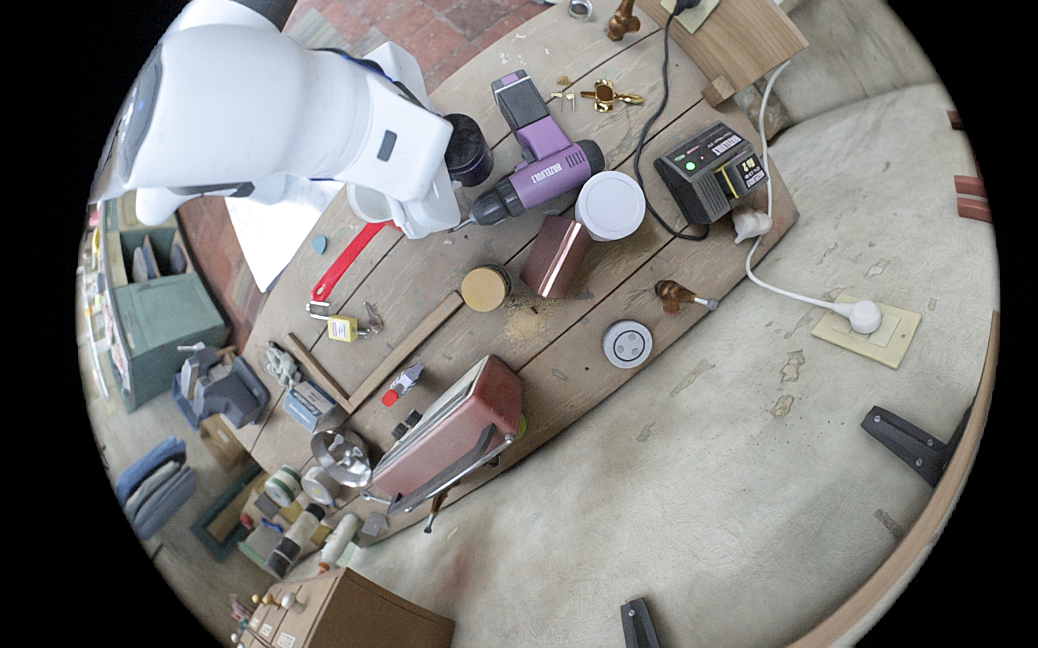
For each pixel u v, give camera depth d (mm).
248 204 519
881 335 153
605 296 409
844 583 55
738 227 366
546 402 444
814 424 173
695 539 180
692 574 153
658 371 416
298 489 456
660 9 278
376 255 383
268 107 70
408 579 357
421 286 396
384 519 507
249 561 676
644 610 143
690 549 175
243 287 1222
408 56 196
